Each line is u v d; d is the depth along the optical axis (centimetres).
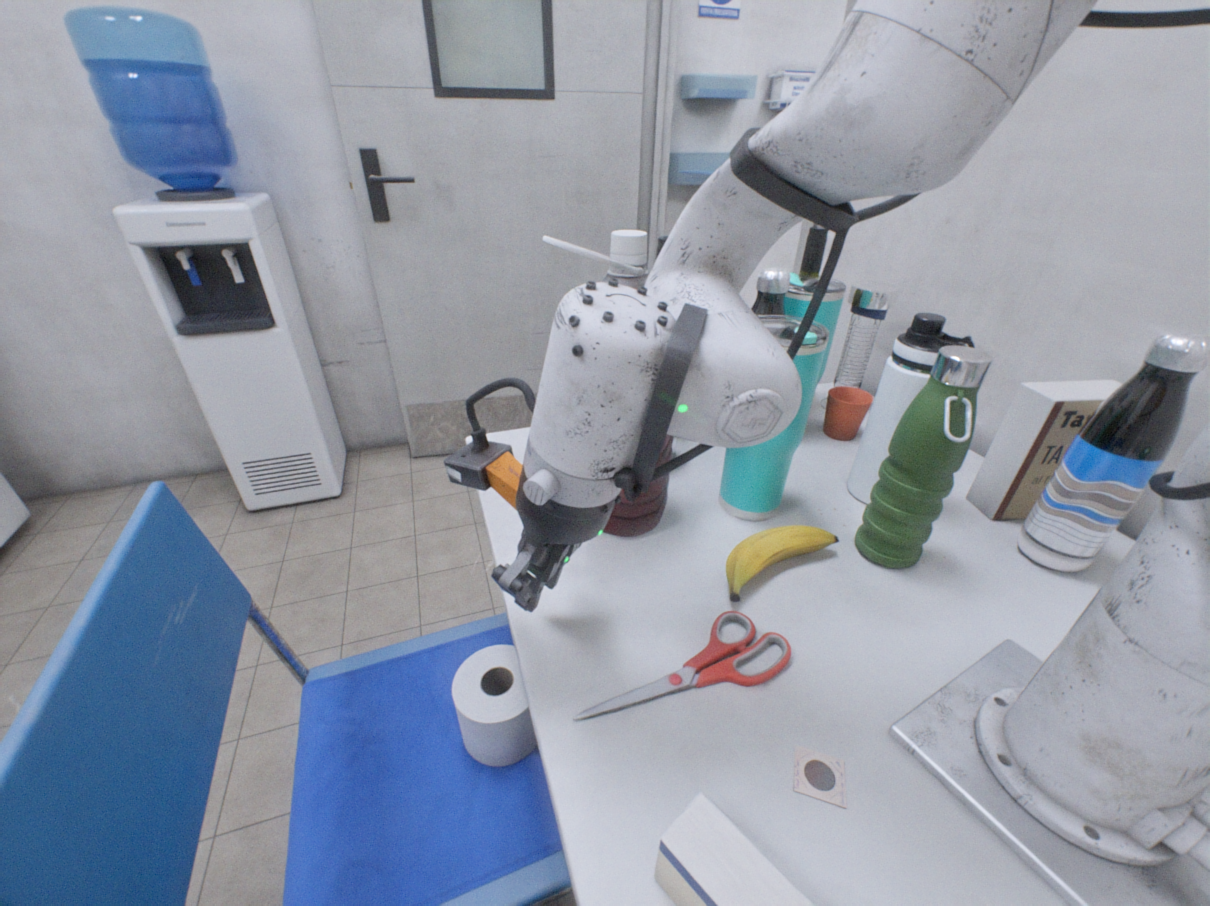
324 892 55.0
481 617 144.6
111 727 39.7
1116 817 34.1
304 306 185.5
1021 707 38.8
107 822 36.7
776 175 28.3
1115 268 62.2
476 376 201.1
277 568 160.1
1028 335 72.5
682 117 193.2
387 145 156.3
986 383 79.1
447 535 173.8
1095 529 54.0
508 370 202.6
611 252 49.8
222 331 151.1
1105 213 62.3
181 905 40.6
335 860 57.5
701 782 39.2
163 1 137.8
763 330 30.8
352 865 57.1
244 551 166.5
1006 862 35.0
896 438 53.2
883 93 21.5
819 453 79.8
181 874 41.6
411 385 197.3
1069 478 54.2
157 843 40.3
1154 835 33.3
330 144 164.4
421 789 63.7
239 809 103.3
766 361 28.8
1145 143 57.9
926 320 57.6
